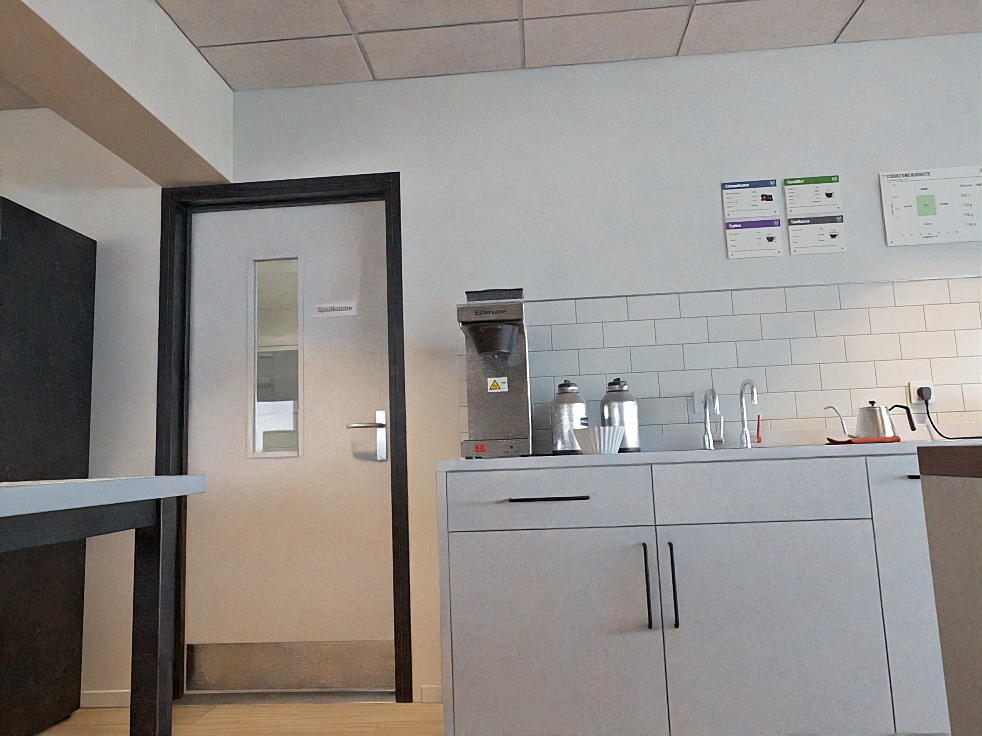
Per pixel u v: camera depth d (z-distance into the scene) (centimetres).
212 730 237.0
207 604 278.0
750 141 273.8
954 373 256.5
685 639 190.7
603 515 196.6
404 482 266.7
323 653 271.9
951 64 271.4
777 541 192.1
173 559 100.0
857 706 185.2
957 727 90.7
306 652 272.5
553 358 268.8
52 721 244.9
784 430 256.7
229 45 260.8
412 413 270.4
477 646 194.7
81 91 213.9
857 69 274.1
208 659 275.1
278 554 278.4
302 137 288.9
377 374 284.7
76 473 263.9
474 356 246.0
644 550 191.4
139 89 222.1
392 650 270.0
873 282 262.7
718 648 189.7
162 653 96.0
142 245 288.3
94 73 204.5
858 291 263.0
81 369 269.8
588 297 270.5
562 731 190.1
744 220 269.9
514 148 281.0
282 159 288.3
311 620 274.0
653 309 268.3
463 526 199.3
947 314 259.4
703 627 190.7
